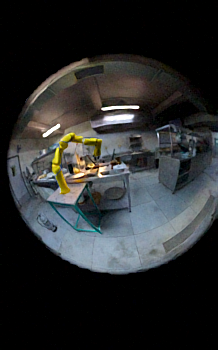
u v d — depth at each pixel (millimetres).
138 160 2853
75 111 1539
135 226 684
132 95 1277
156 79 323
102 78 519
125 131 2923
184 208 610
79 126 2658
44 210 664
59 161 497
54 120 1357
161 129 1206
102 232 613
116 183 2159
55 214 734
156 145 3184
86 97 1063
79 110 1582
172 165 1076
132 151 2879
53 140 2613
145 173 2539
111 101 1553
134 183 1985
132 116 2010
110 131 2876
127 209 1076
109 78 554
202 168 1077
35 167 1514
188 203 645
